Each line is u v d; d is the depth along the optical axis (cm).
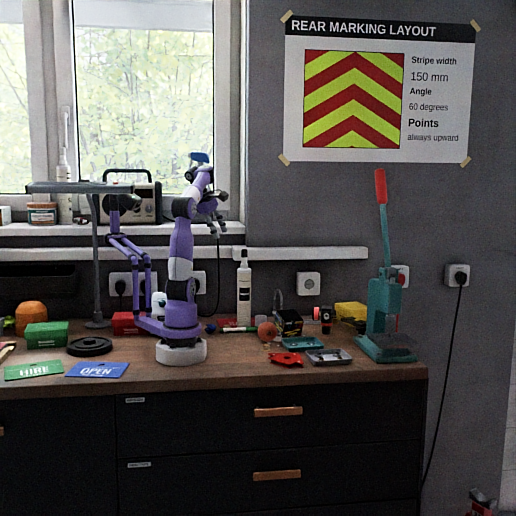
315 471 154.5
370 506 158.9
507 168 208.0
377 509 159.4
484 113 203.1
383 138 199.0
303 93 192.2
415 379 154.7
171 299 153.8
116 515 148.0
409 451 157.9
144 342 172.1
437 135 201.7
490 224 210.7
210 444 148.6
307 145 195.4
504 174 208.2
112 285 195.1
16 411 139.5
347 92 194.4
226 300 206.6
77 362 154.0
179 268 150.8
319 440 153.1
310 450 153.2
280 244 200.0
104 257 192.0
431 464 224.1
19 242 192.4
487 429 225.3
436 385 218.6
